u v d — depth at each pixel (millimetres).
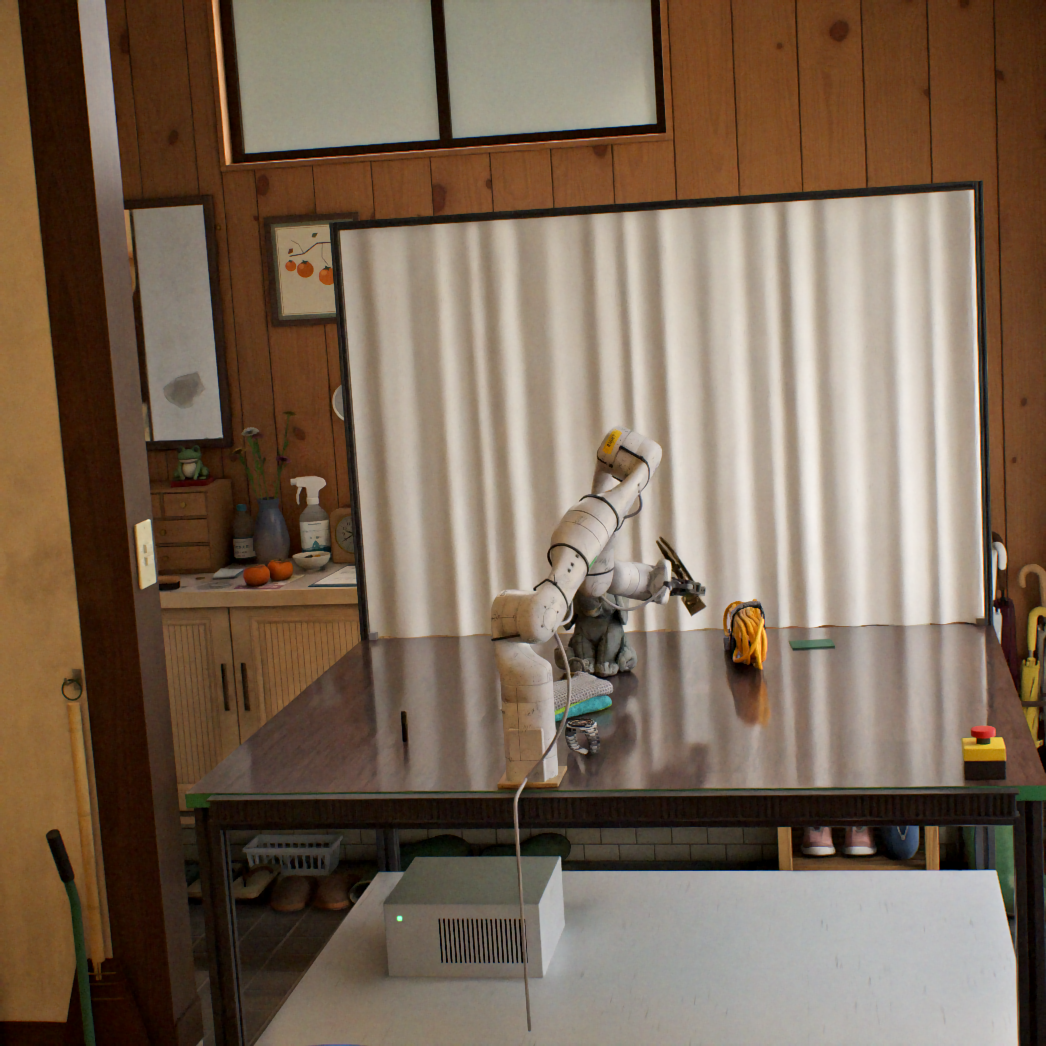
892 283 4285
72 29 3291
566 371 4453
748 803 3191
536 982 3906
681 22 4928
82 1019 3505
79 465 3420
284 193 5193
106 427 3399
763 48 4901
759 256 4333
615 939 4116
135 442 3473
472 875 4101
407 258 4475
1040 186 4833
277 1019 3800
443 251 4455
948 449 4340
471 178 5093
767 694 3840
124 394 3430
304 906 5107
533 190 5068
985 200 4863
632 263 4384
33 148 3339
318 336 5241
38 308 3389
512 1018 3734
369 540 4603
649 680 4020
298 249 5201
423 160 5109
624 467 3495
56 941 3588
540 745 3285
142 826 3513
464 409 4515
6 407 3430
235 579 5070
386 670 4268
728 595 4468
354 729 3766
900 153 4882
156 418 5354
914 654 4106
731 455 4414
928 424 4330
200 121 5203
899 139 4877
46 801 3544
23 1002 3622
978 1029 3553
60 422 3413
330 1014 3809
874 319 4313
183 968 3623
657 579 3814
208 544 5187
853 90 4878
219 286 5259
